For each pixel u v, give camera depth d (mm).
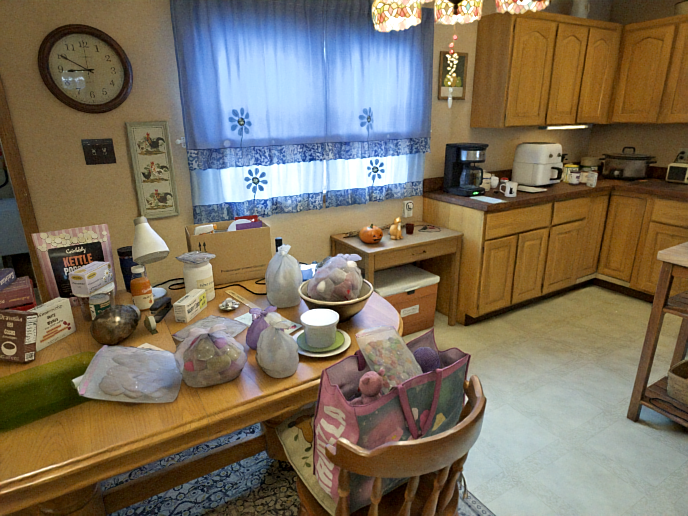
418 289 2959
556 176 3413
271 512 1691
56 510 1414
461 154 3011
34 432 1039
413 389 1111
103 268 1606
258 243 1945
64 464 947
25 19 1881
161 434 1041
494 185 3372
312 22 2439
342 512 1045
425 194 3259
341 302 1449
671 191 3140
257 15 2257
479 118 3261
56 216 2132
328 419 1091
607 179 3730
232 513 1689
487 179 3238
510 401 2328
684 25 3145
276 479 1844
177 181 2375
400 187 3076
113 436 1021
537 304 3492
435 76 3066
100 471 1018
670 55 3266
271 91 2420
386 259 2667
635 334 3002
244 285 1918
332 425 1081
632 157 3569
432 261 3342
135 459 1055
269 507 1712
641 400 2116
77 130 2082
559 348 2840
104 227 1777
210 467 1742
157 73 2189
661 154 3694
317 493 1200
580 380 2500
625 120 3591
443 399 1195
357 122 2749
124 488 1580
